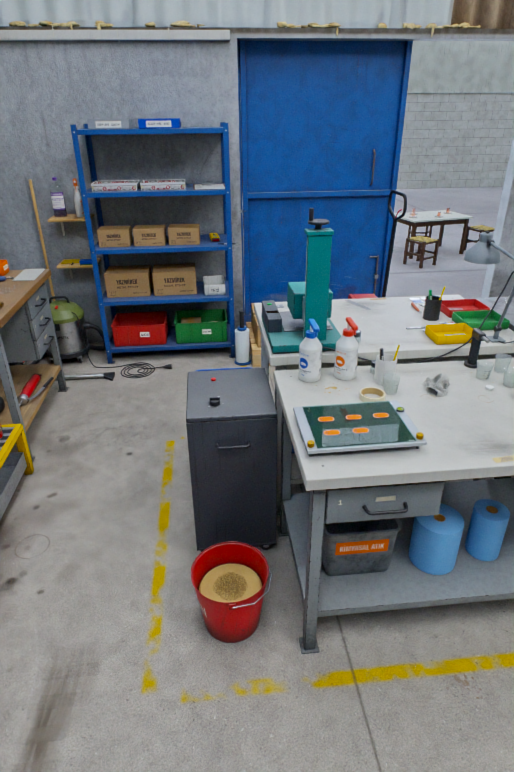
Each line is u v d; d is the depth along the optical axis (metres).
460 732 1.580
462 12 3.594
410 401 1.804
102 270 4.100
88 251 4.022
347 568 1.855
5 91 3.481
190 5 3.396
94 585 2.092
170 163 3.790
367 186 4.195
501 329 2.132
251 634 1.878
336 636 1.876
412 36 3.573
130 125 3.360
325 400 1.816
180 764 1.509
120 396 3.517
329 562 1.832
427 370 2.023
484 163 13.379
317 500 1.509
